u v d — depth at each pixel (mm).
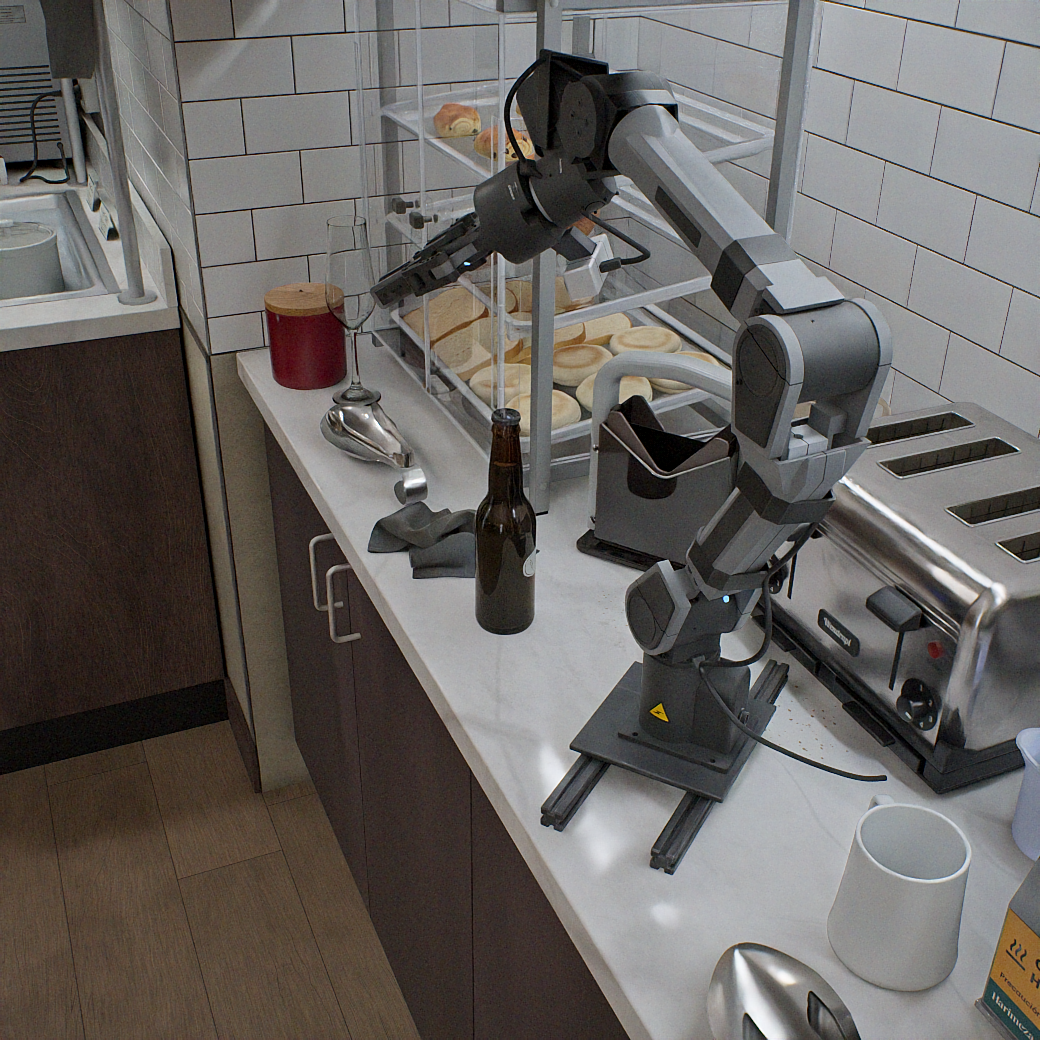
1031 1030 812
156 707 2397
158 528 2225
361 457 1538
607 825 1016
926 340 1438
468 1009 1433
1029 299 1282
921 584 1010
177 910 2050
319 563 1745
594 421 1335
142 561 2242
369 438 1620
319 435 1637
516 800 1041
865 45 1439
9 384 2004
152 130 1972
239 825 2221
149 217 2141
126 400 2093
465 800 1276
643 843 999
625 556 1359
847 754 1095
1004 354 1329
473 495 1499
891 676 1069
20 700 2274
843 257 1550
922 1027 850
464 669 1197
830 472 826
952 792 1054
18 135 2724
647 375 1276
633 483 1327
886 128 1433
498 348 1354
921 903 840
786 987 860
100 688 2329
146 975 1936
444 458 1583
